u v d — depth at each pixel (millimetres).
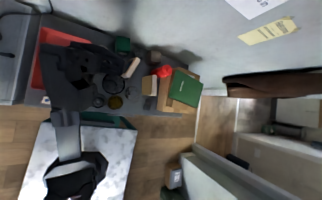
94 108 566
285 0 303
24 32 448
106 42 584
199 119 2026
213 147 2223
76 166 276
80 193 274
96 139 633
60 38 497
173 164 1727
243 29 432
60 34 476
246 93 883
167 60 758
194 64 872
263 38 464
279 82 715
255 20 383
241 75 955
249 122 2849
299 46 483
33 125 1036
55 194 258
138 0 371
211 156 1609
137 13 429
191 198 1513
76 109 213
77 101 207
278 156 1882
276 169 1880
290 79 682
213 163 1582
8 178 972
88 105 234
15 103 458
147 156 1571
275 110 3313
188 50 662
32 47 501
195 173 1518
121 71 307
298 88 651
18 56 442
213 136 2215
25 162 1018
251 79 840
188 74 644
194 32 492
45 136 534
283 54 561
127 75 527
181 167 1739
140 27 512
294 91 665
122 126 1405
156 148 1634
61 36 490
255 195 1147
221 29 449
